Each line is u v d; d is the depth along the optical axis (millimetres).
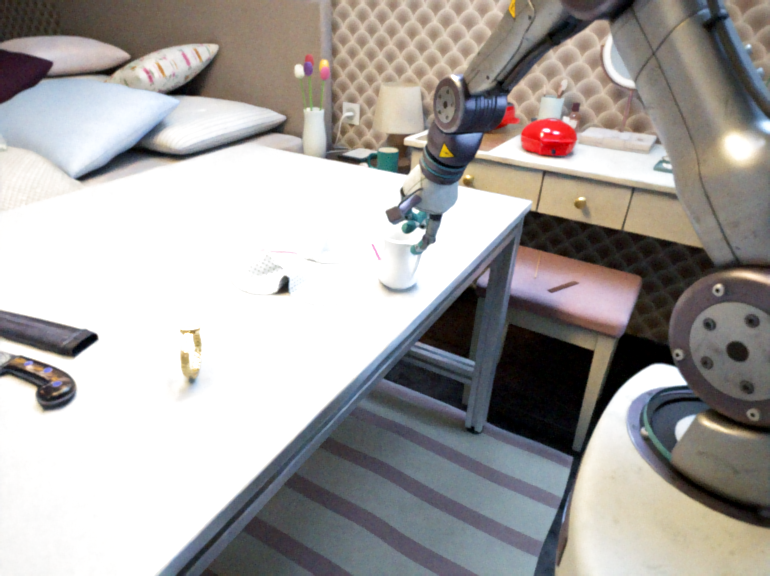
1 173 1332
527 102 1835
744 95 336
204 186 1269
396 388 1754
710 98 343
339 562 1211
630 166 1420
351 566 1204
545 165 1424
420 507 1349
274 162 1467
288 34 2156
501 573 1202
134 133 1754
